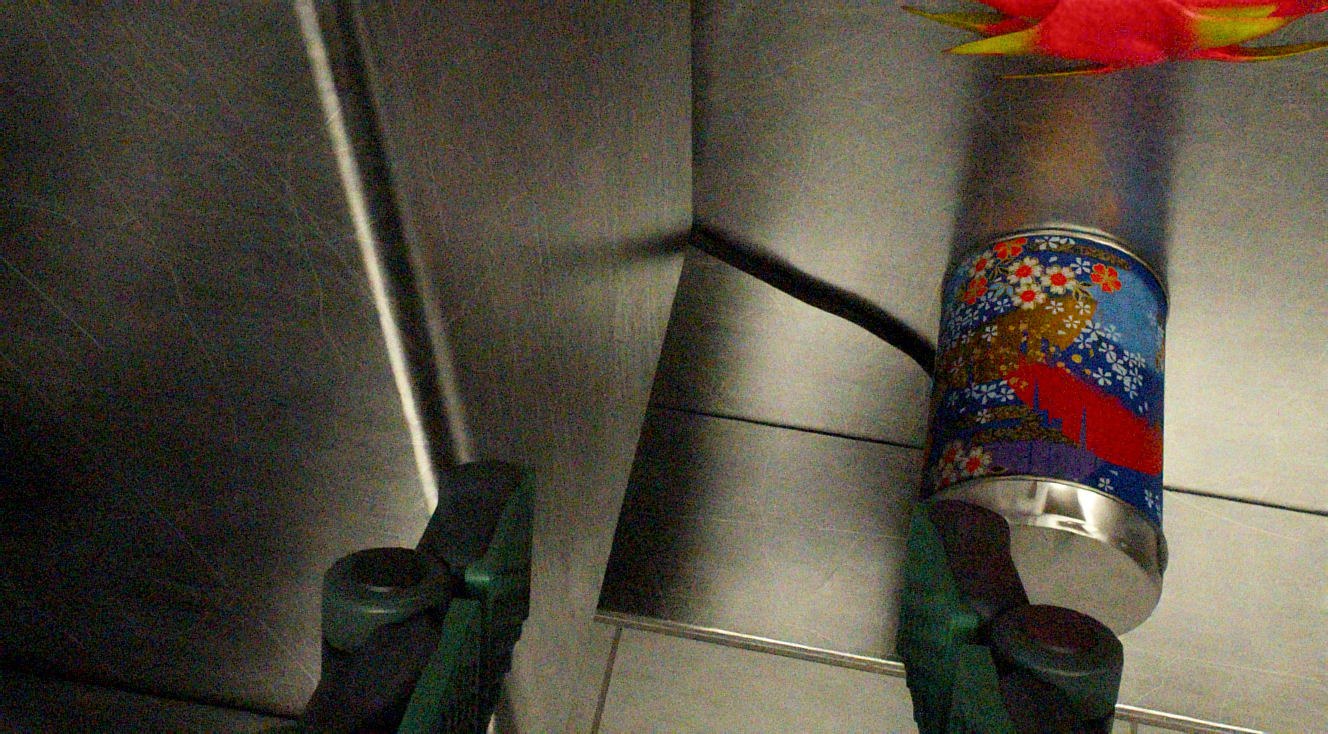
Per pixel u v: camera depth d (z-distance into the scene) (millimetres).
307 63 206
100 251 250
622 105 387
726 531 645
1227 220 527
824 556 638
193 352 268
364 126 216
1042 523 479
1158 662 609
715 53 513
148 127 223
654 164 449
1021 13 373
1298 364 577
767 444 670
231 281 249
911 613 226
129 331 267
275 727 164
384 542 311
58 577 355
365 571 195
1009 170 528
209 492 309
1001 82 498
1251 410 604
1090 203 533
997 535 220
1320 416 598
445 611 195
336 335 255
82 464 310
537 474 351
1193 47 360
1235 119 492
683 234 532
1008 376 515
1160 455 518
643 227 446
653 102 431
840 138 532
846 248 576
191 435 292
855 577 632
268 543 321
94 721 392
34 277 260
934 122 517
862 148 534
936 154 529
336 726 169
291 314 253
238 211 234
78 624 375
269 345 262
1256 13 357
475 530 209
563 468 381
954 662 200
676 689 613
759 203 566
